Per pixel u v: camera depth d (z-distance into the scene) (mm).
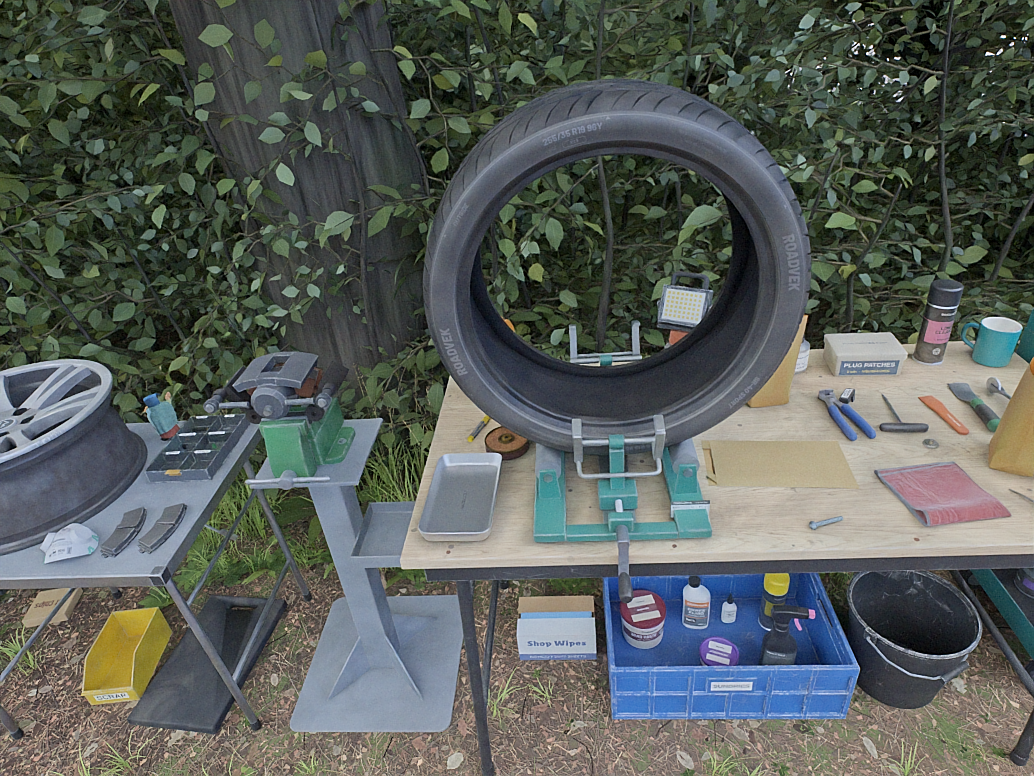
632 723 1730
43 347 2272
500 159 951
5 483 1466
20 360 2366
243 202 2221
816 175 1878
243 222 2331
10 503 1471
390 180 2246
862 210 3183
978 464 1268
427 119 2821
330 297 2222
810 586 1856
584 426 1219
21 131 2584
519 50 2763
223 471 1691
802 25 1675
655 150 951
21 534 1504
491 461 1397
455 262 1042
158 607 2074
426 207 2100
